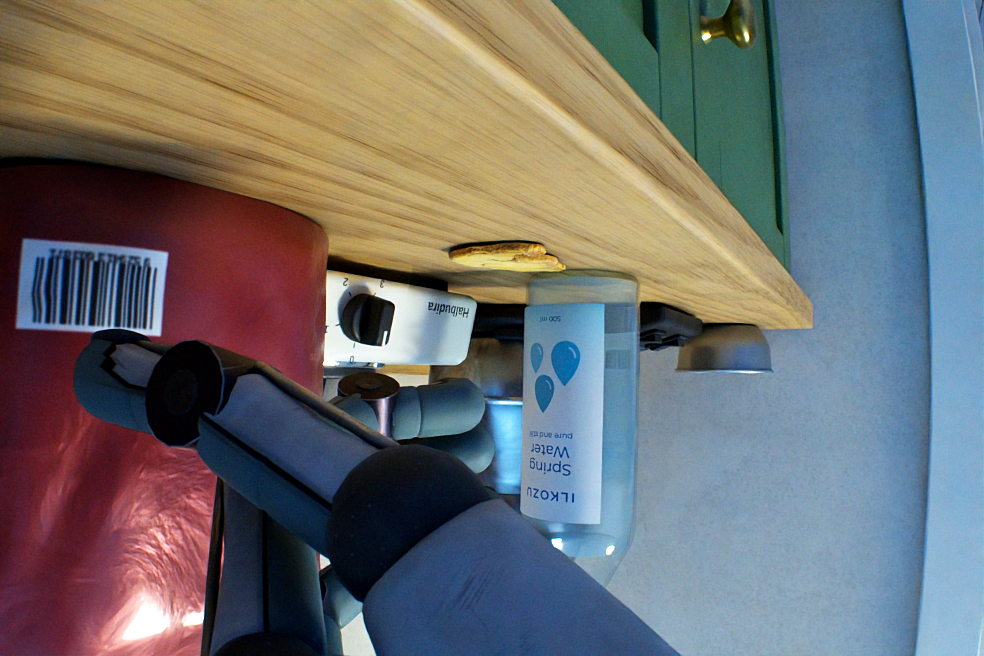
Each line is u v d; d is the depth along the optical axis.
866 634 0.663
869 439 0.680
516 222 0.244
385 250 0.305
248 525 0.100
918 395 0.655
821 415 0.709
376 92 0.130
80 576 0.167
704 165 0.352
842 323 0.703
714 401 0.775
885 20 0.684
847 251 0.703
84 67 0.113
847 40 0.707
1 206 0.158
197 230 0.191
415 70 0.120
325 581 0.142
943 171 0.640
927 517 0.632
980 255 0.618
